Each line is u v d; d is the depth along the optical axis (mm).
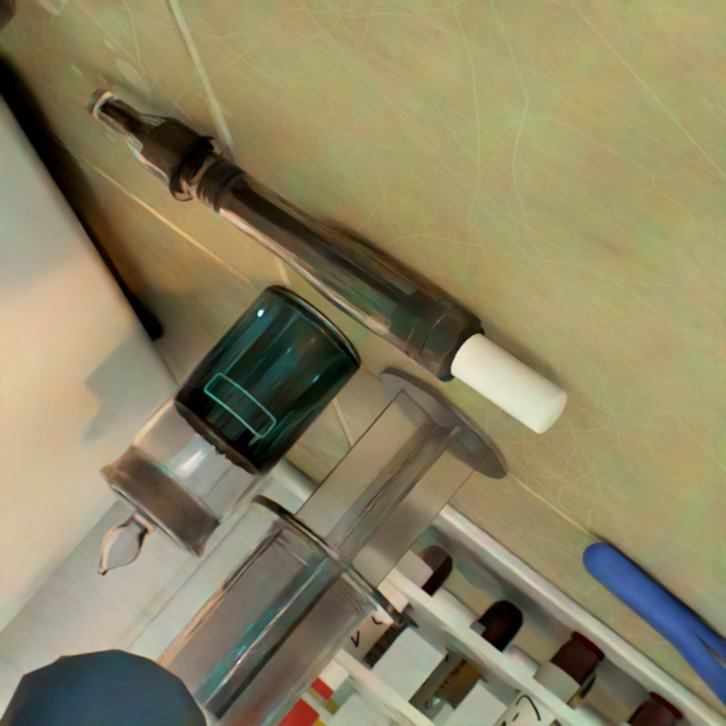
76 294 493
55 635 655
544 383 327
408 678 633
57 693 94
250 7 289
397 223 326
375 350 415
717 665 401
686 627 402
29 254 462
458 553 524
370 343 413
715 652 403
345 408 491
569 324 305
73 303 495
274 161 349
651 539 380
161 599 655
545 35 223
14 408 503
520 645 606
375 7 253
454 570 578
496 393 329
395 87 273
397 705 479
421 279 344
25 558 565
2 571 557
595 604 471
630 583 402
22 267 463
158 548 662
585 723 473
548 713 486
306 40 283
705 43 198
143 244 503
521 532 463
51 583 663
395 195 314
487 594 546
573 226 268
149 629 651
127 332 530
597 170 245
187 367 622
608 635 480
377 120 290
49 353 500
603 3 206
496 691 524
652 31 204
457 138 272
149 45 344
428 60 255
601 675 523
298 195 356
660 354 286
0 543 545
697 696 474
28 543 560
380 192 319
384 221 331
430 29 246
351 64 278
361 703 632
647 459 336
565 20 216
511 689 500
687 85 208
